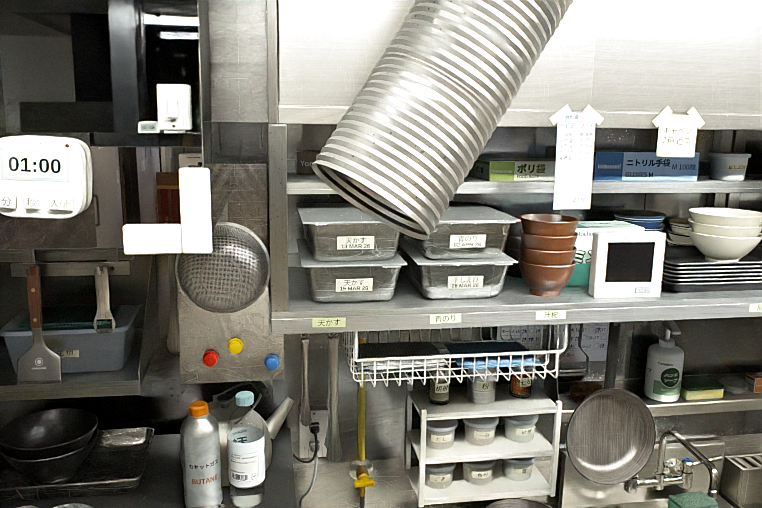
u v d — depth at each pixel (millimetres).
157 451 1430
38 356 1201
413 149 711
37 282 1177
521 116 1160
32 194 590
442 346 1615
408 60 734
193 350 1214
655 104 1224
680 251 1453
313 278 1189
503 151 1546
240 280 1132
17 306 1445
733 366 1754
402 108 717
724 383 1694
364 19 1095
